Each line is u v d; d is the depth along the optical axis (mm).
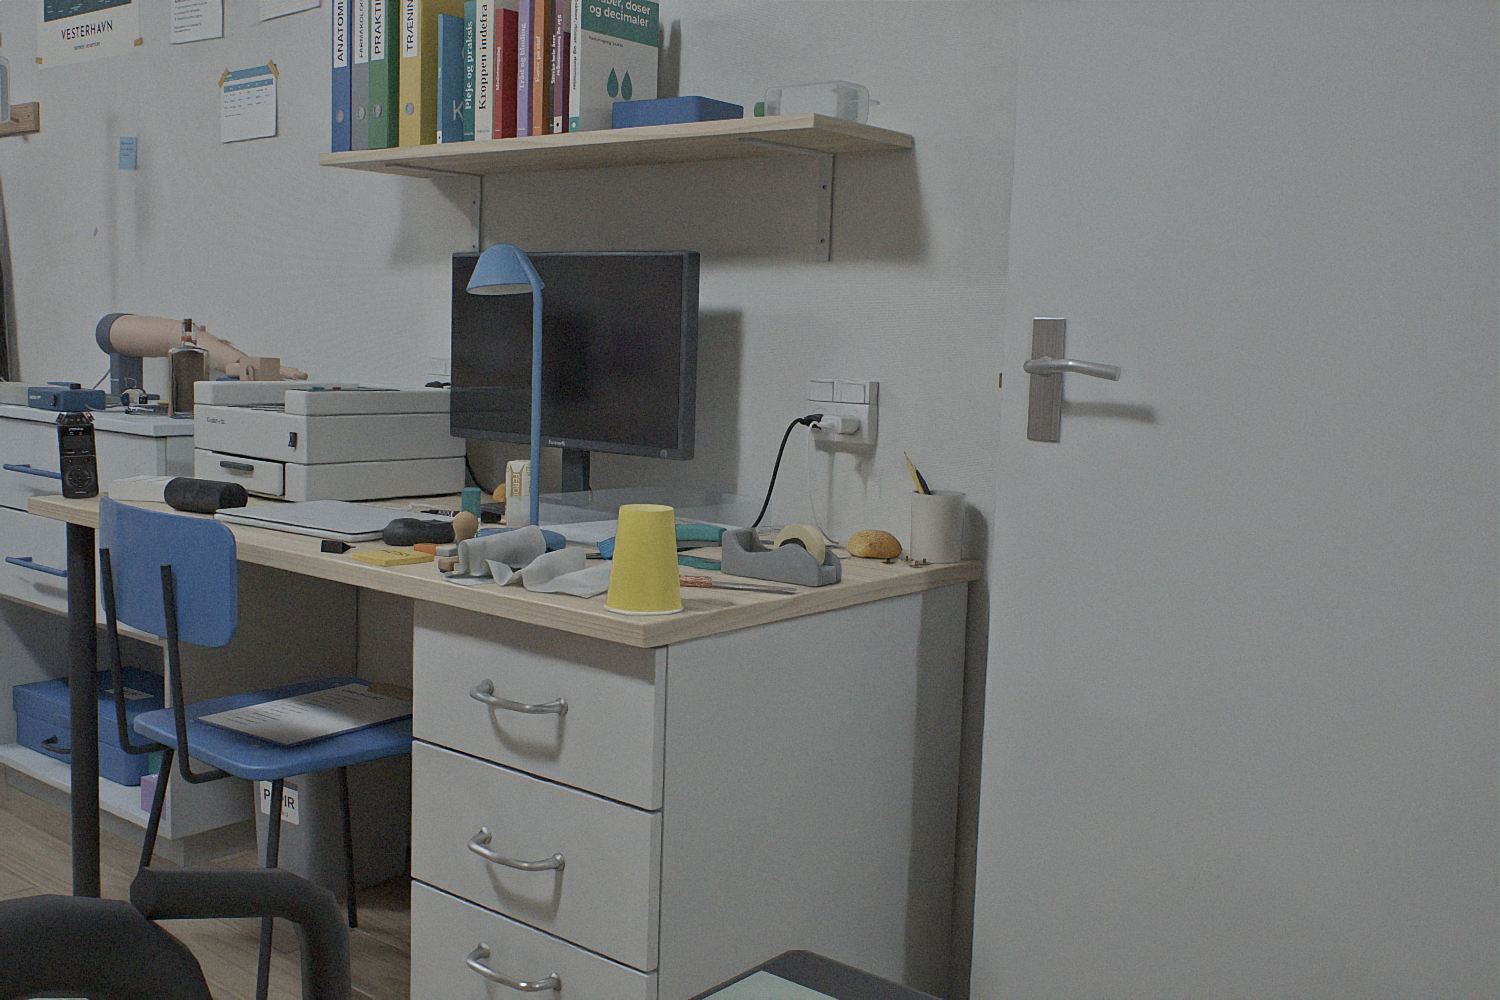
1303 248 1635
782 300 2314
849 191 2220
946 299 2126
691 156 2331
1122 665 1798
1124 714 1801
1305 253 1634
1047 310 1826
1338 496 1631
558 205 2616
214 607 1943
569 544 2130
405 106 2503
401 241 2899
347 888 2564
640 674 1630
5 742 3304
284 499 2480
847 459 2255
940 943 2147
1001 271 2067
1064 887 1866
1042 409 1834
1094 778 1831
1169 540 1751
